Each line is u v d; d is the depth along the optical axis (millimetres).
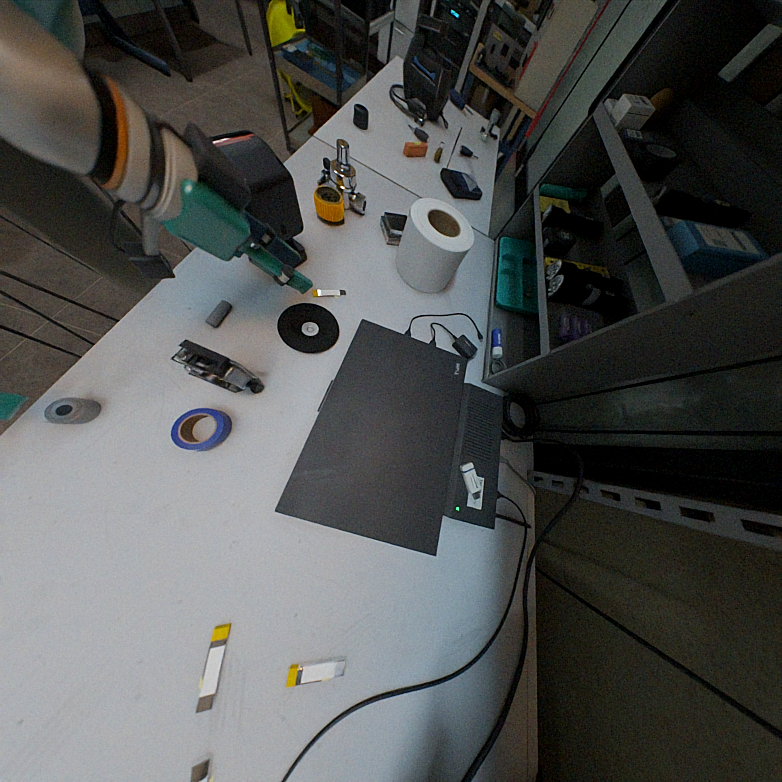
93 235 395
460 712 231
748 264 163
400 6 1737
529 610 290
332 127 512
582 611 305
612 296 283
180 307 274
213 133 1299
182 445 216
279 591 217
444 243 328
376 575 247
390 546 262
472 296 471
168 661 181
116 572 187
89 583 181
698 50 276
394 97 673
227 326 285
